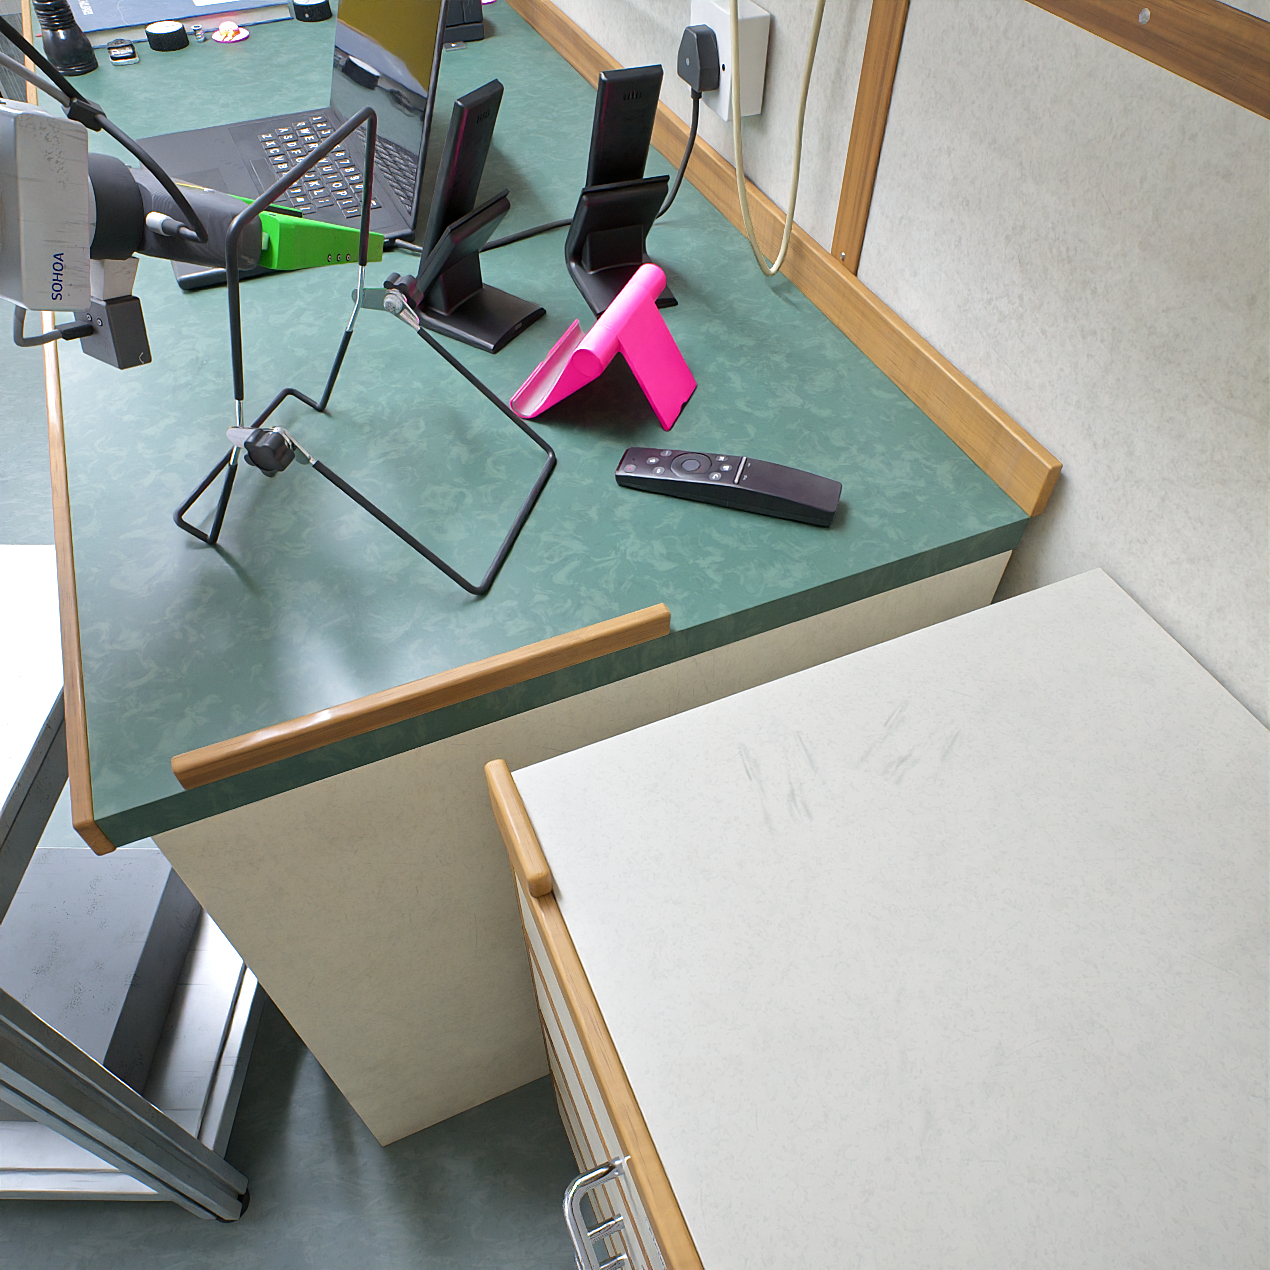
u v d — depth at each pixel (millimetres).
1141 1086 454
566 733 666
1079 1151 435
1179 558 617
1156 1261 408
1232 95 495
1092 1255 410
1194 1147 437
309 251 628
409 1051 948
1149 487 622
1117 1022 473
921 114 714
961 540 694
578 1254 511
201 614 641
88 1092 767
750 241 875
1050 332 661
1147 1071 458
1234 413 551
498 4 1420
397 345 846
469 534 692
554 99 1196
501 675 594
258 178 1014
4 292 516
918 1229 415
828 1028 470
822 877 521
